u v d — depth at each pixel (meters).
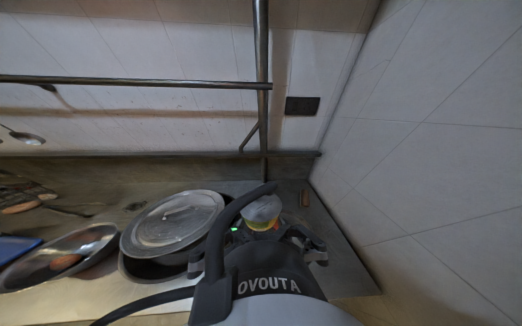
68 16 0.293
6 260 0.304
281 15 0.309
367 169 0.356
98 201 0.594
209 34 0.327
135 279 0.286
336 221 0.518
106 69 0.369
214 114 0.490
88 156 0.524
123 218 0.503
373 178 0.337
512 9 0.146
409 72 0.248
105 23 0.304
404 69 0.257
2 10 0.282
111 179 0.713
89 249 0.389
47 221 0.484
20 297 0.288
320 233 0.452
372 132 0.336
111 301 0.284
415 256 0.248
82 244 0.395
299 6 0.300
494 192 0.161
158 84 0.336
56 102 0.429
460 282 0.191
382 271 0.320
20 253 0.320
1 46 0.323
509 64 0.149
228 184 0.748
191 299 0.289
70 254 0.351
